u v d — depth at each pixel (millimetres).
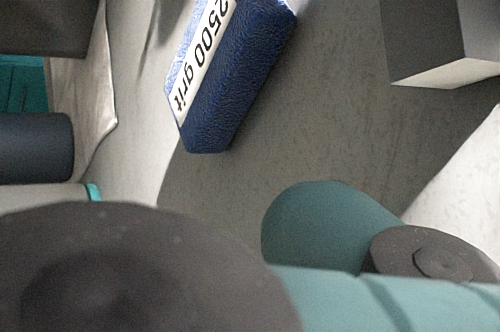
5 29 451
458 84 149
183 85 264
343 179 199
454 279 107
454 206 156
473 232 150
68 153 548
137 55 386
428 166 164
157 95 355
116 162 436
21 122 535
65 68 586
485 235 146
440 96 159
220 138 263
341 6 196
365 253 116
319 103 210
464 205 153
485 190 146
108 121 449
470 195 151
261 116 246
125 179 417
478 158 148
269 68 234
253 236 255
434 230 123
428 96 163
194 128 256
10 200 444
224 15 227
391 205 178
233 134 265
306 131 218
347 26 194
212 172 290
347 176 197
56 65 627
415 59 135
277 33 218
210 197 293
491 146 144
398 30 139
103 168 469
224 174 278
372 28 183
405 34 137
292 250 127
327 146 206
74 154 555
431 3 129
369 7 184
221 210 282
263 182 247
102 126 464
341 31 197
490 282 109
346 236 120
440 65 128
